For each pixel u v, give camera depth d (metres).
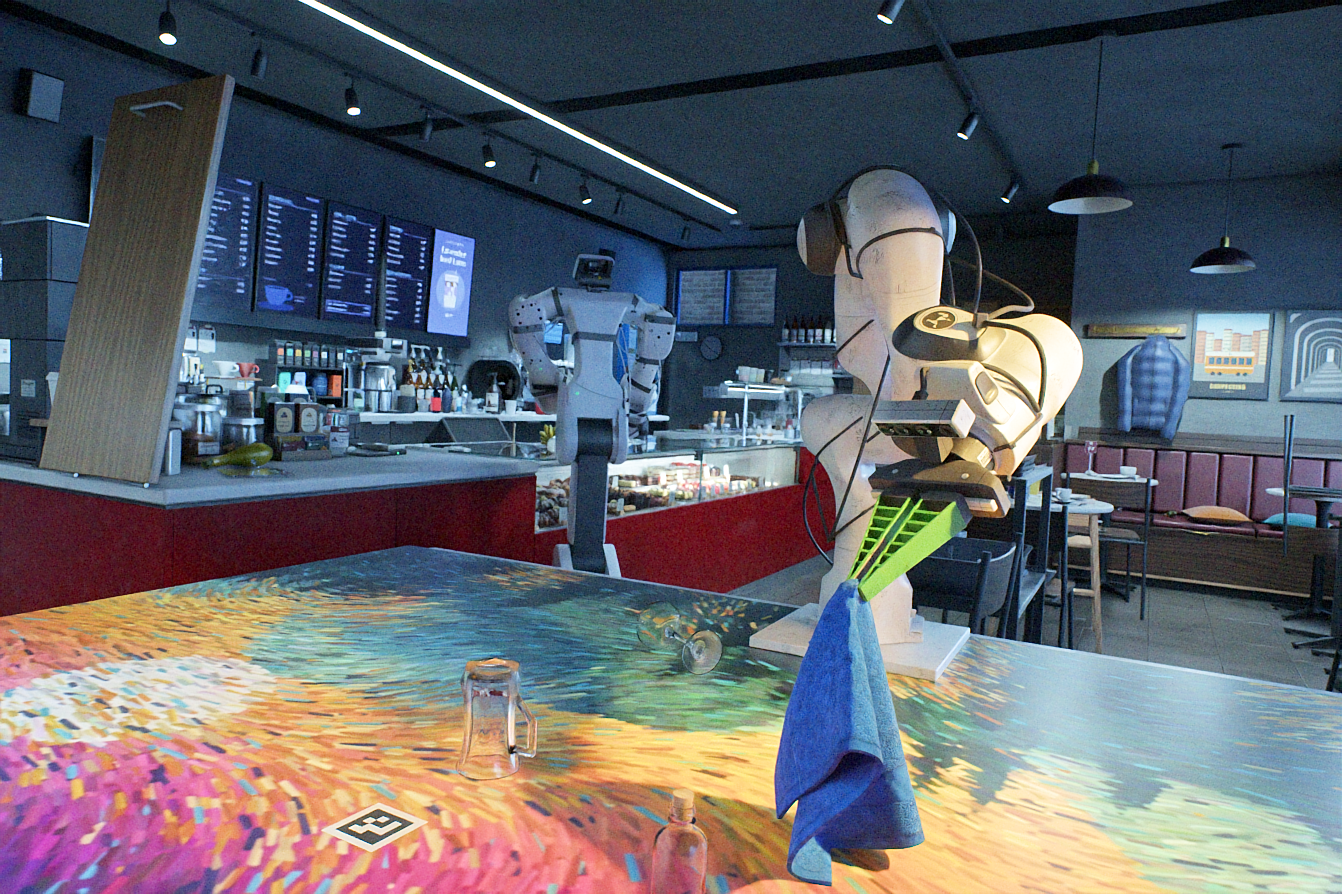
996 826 0.825
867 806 0.740
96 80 4.660
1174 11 3.614
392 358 6.578
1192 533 5.779
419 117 5.514
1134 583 6.000
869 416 1.377
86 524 2.126
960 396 0.800
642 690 1.156
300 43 4.396
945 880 0.726
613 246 9.118
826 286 9.266
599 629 1.443
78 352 2.147
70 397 2.133
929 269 1.050
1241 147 5.281
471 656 1.267
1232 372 6.059
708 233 8.932
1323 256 5.823
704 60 4.361
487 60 4.499
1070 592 3.595
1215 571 5.722
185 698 1.053
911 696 1.183
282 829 0.758
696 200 7.462
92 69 4.640
